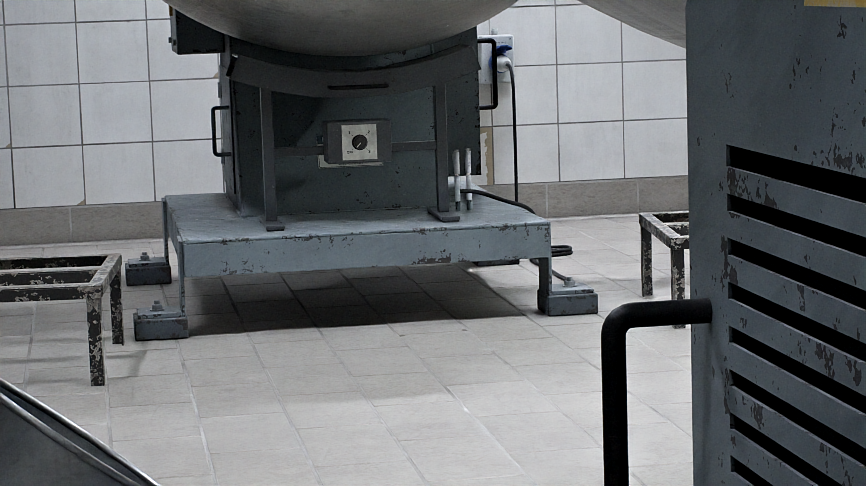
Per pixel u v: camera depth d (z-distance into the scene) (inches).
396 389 147.60
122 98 234.60
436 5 167.11
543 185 243.85
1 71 232.03
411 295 190.87
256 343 168.44
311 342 167.91
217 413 141.43
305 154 177.17
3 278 159.51
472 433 132.70
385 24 167.41
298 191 186.66
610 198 245.38
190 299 192.82
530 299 186.25
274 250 171.17
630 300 183.86
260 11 166.09
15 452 52.33
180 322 171.36
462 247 173.76
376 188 187.76
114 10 233.26
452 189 203.23
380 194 187.65
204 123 236.45
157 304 172.80
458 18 170.19
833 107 31.20
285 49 172.73
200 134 236.53
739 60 35.54
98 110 234.32
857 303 39.69
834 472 31.99
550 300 176.34
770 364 34.84
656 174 245.96
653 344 161.94
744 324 36.04
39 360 163.80
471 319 176.83
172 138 236.06
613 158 244.85
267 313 183.25
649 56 244.08
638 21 54.61
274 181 176.94
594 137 244.17
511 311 179.97
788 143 33.28
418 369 154.88
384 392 146.67
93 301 151.68
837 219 31.28
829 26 31.18
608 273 200.66
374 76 174.64
